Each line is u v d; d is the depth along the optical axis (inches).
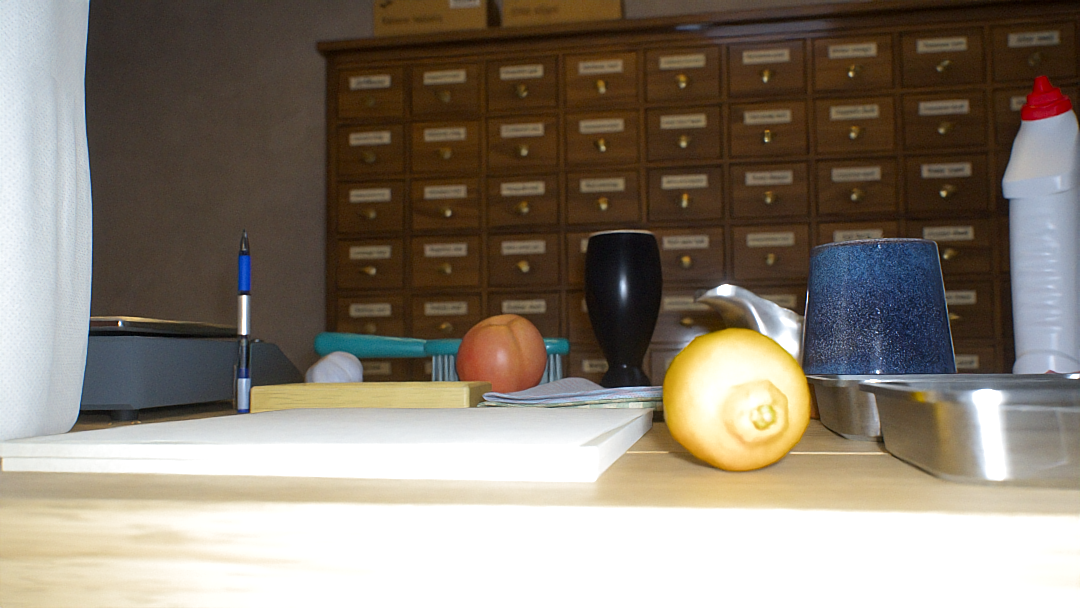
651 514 8.77
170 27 106.99
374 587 9.14
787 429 10.89
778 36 81.15
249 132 104.61
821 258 21.28
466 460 11.16
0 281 14.25
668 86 82.60
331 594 9.21
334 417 17.18
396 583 9.10
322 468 11.60
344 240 87.06
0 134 14.29
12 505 9.90
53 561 9.75
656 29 82.83
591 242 33.32
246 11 105.47
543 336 83.33
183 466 12.00
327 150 87.75
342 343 33.23
